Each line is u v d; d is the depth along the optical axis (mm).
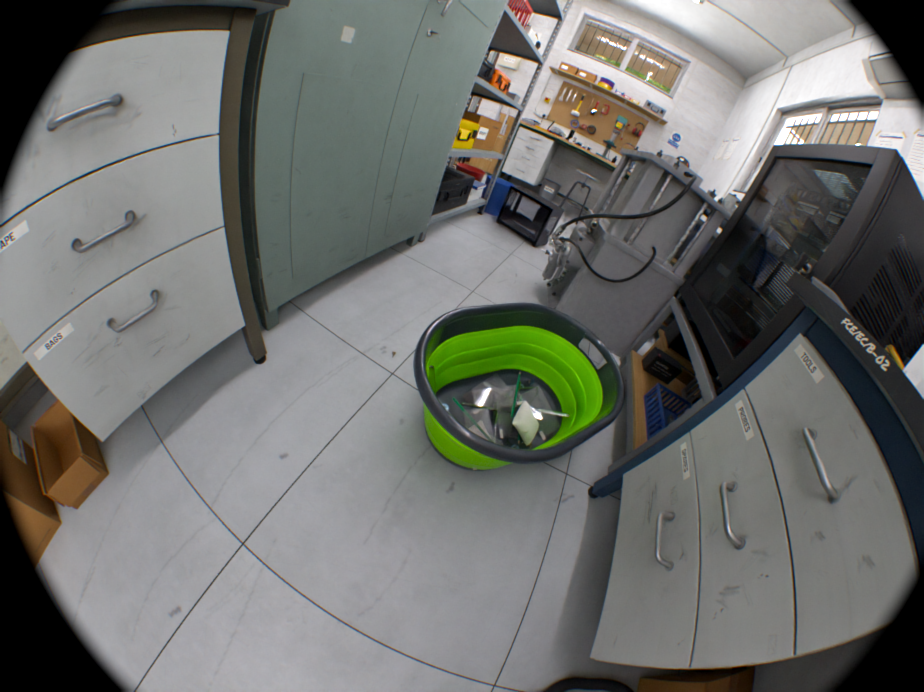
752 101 1471
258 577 329
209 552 308
